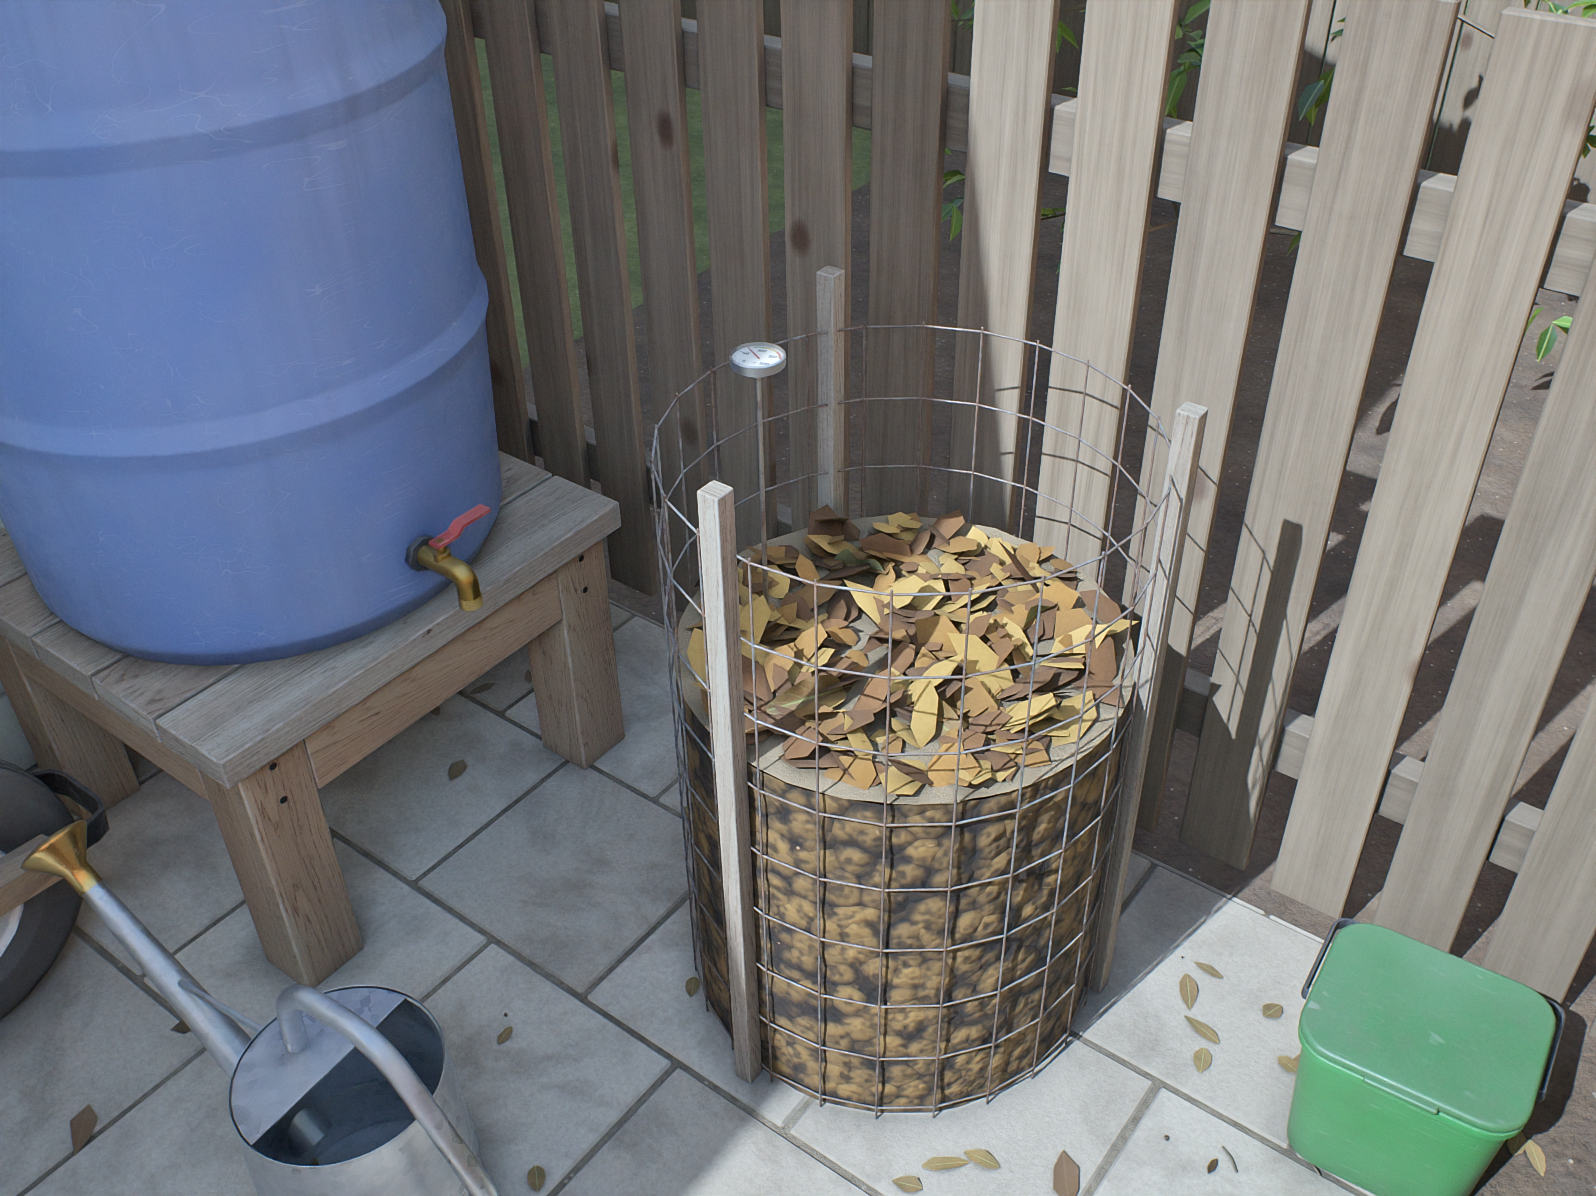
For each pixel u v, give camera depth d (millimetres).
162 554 1490
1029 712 1265
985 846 1361
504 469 1930
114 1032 1704
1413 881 1670
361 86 1337
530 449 2324
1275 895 1846
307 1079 1371
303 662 1612
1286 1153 1560
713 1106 1614
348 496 1522
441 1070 1511
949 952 1445
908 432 1802
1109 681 1439
